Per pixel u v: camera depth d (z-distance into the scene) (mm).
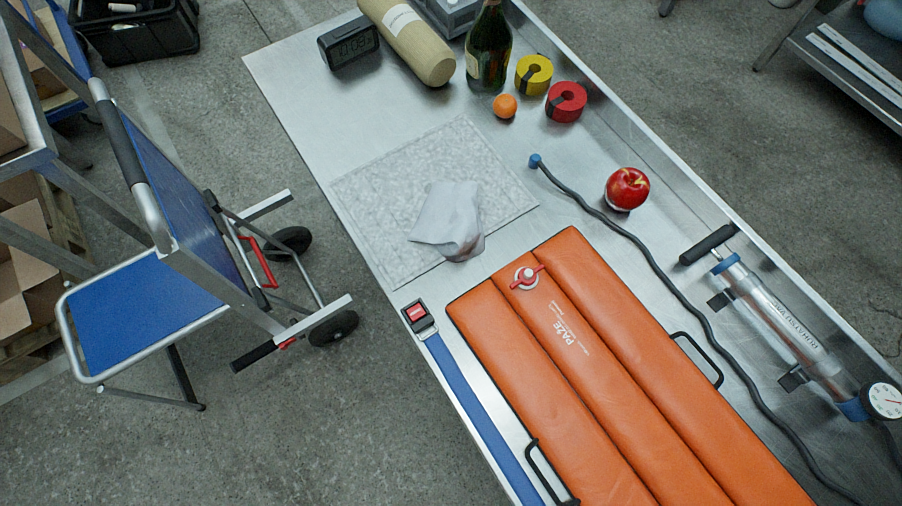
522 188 921
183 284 1174
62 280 1539
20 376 1559
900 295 1660
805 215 1794
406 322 816
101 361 1096
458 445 1466
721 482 697
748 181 1859
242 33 2211
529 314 797
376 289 1680
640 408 729
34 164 1017
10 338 1444
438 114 1004
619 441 717
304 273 1605
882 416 658
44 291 1418
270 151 1931
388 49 1083
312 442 1472
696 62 2120
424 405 1516
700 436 715
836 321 752
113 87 2078
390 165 945
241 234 1453
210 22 2242
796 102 2022
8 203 1463
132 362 1096
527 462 723
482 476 1430
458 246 809
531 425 728
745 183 1855
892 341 1593
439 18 1083
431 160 949
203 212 1122
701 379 751
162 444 1472
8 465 1450
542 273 828
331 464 1446
